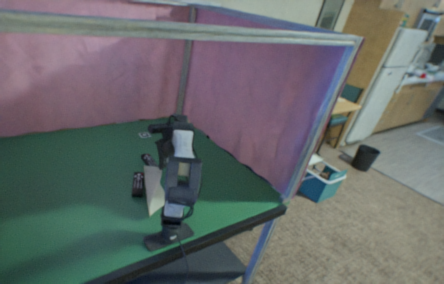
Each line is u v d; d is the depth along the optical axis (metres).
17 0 1.287
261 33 0.743
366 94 3.678
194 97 1.930
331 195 2.954
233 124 1.661
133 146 1.647
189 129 0.914
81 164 1.427
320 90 1.170
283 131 1.383
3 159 1.375
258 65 1.418
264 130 1.479
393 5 3.428
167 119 2.037
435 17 4.005
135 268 0.961
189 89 1.958
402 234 2.622
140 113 1.957
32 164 1.372
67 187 1.263
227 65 1.599
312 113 1.220
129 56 1.695
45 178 1.296
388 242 2.503
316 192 2.828
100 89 1.699
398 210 2.941
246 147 1.596
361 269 2.199
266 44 1.351
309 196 2.905
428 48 5.319
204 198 1.327
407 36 3.297
